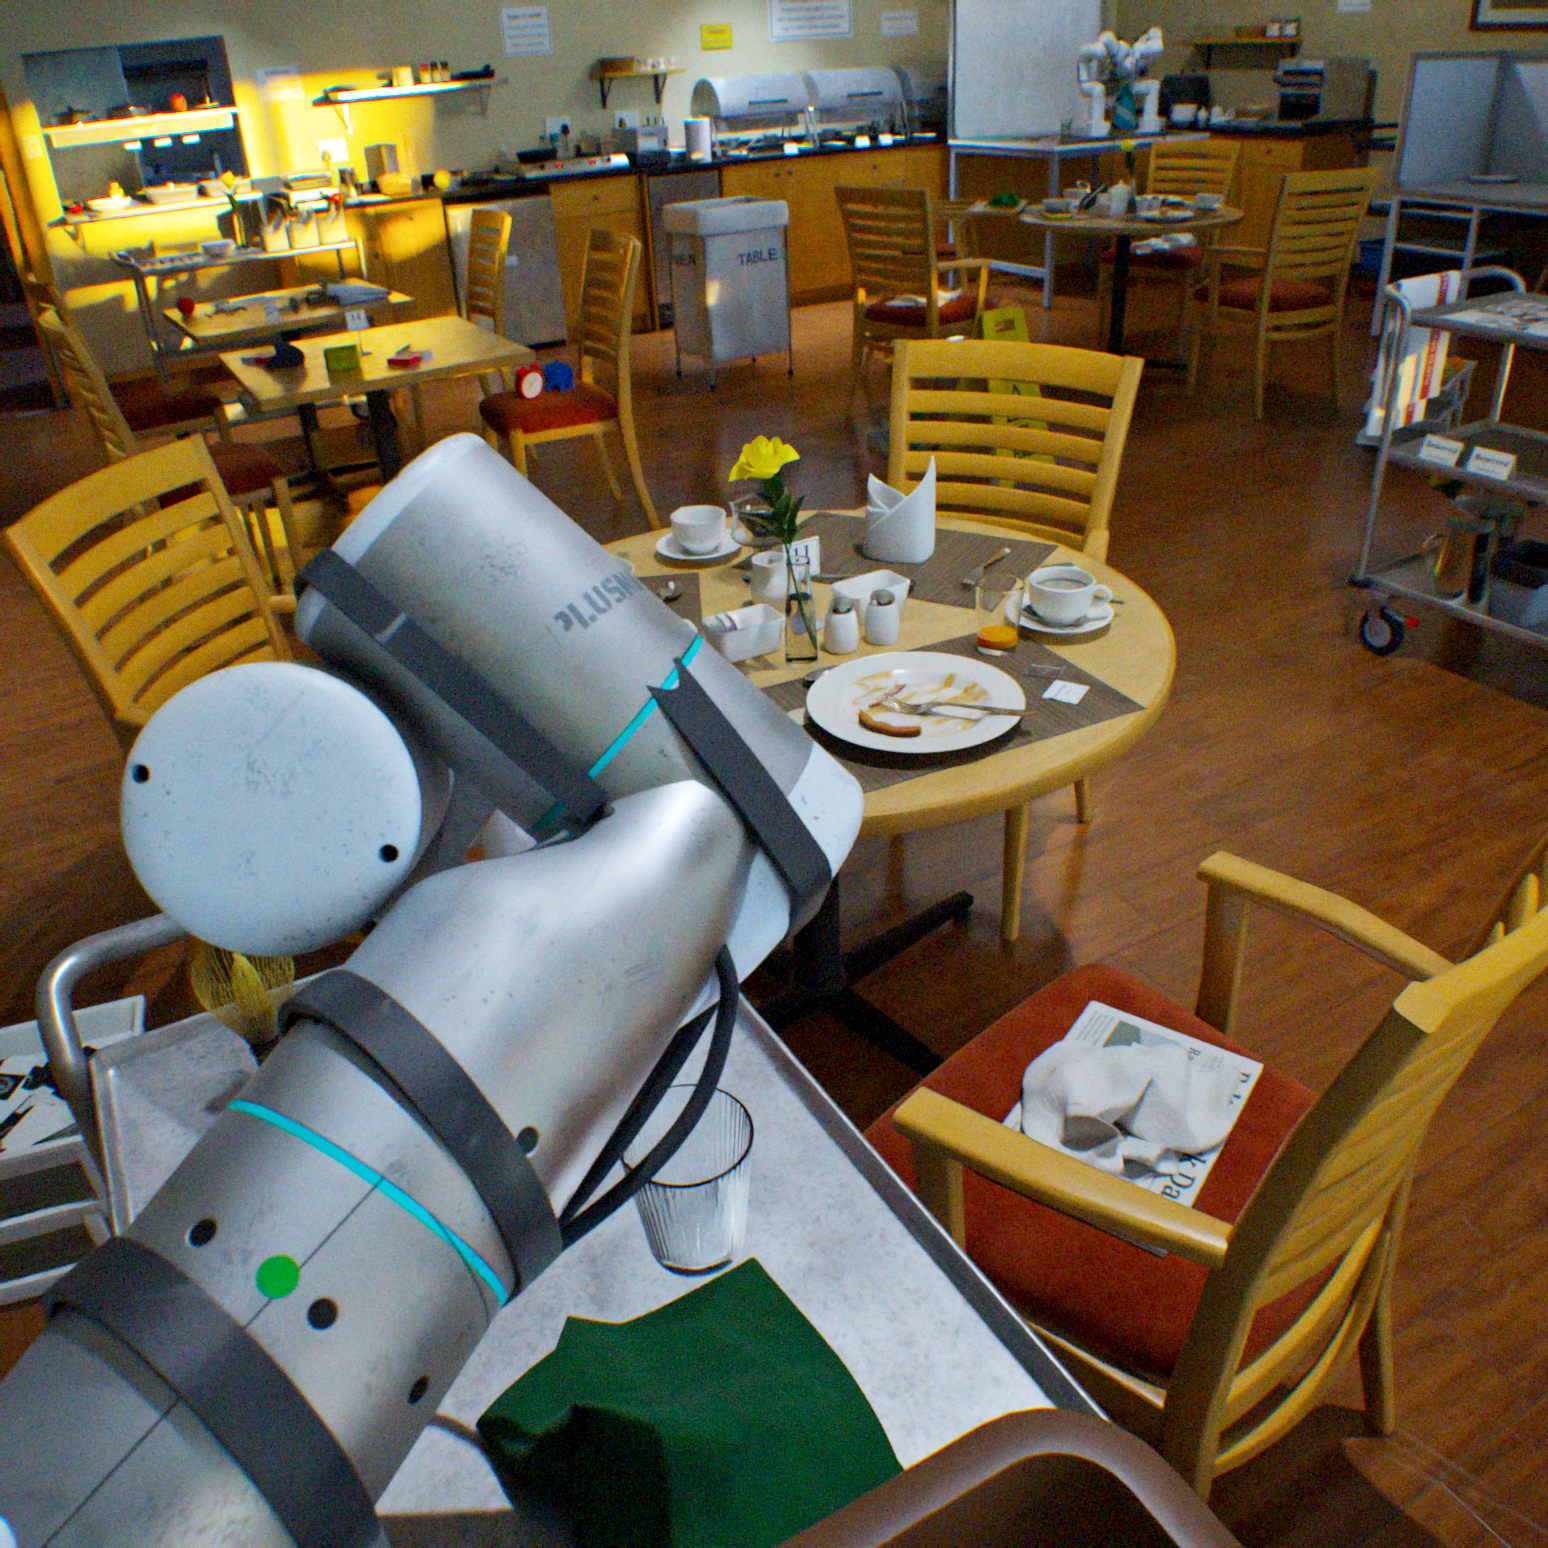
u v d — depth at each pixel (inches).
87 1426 11.56
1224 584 145.82
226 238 266.26
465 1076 14.08
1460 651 127.71
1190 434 198.50
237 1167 13.34
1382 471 119.97
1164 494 174.17
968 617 72.24
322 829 16.02
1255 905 93.43
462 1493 24.82
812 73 295.36
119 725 73.08
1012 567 78.34
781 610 74.39
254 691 15.81
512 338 277.93
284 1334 12.35
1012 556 79.94
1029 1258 46.36
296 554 149.32
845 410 216.83
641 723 17.15
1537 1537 52.75
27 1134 66.92
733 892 17.15
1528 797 103.64
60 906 102.14
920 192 187.45
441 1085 13.92
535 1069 14.60
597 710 17.01
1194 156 310.91
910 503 77.66
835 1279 28.87
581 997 15.18
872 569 79.32
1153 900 94.74
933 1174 44.22
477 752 17.40
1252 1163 48.75
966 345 92.93
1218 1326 39.02
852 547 82.88
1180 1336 43.24
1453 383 182.64
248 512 186.74
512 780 17.48
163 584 142.28
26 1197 69.03
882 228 195.72
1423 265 271.57
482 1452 25.58
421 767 17.31
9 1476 11.27
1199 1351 40.18
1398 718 116.43
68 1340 12.31
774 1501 24.18
